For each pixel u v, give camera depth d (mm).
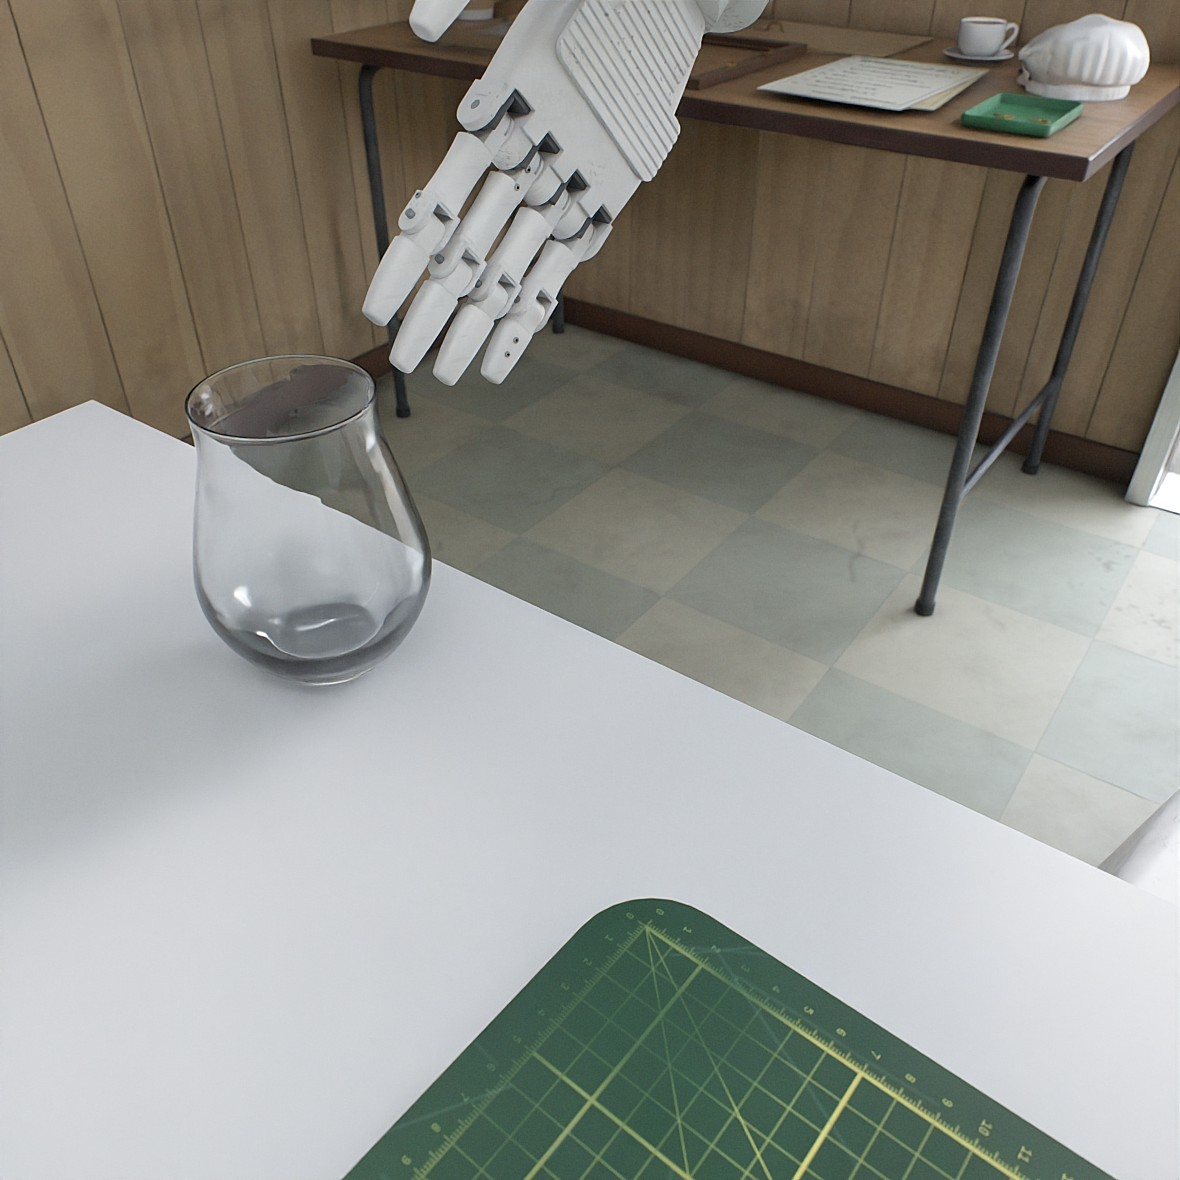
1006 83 1516
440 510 1929
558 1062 274
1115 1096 270
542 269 410
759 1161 254
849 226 2077
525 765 362
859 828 341
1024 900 318
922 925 311
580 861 330
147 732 375
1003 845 335
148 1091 271
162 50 1706
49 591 442
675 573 1773
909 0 1818
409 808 347
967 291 2003
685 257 2334
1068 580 1760
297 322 2131
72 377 1777
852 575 1769
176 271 1866
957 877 325
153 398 1920
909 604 1705
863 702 1518
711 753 367
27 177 1604
